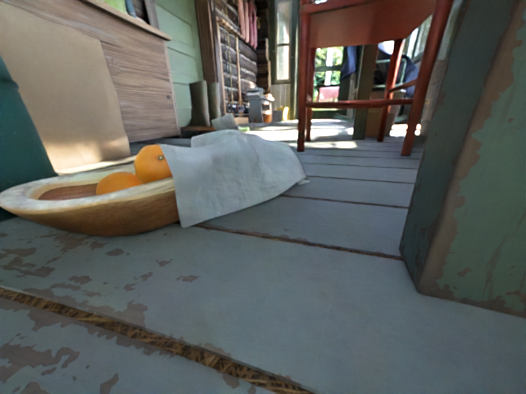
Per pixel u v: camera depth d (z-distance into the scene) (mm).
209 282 187
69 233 272
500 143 125
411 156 703
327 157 708
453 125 145
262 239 251
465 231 146
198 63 2628
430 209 163
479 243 146
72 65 609
